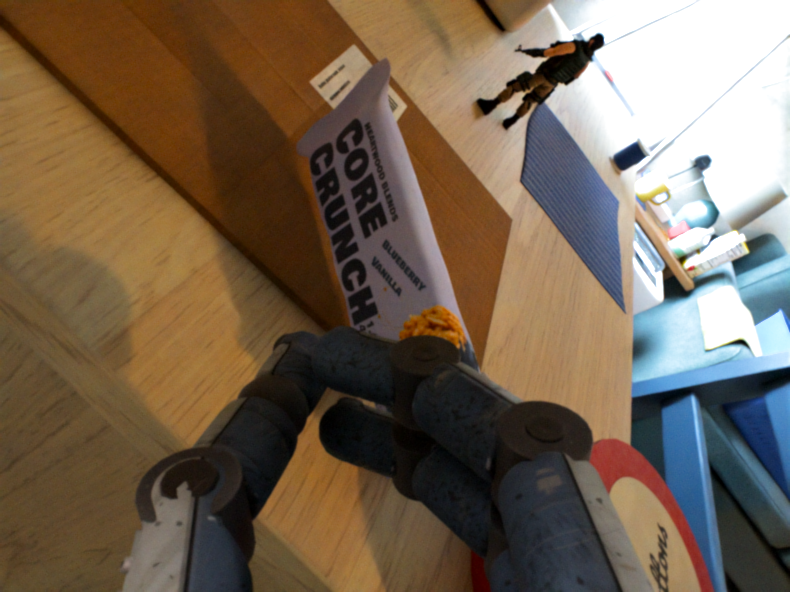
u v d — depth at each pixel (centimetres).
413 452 13.6
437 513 13.1
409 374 12.6
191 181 21.3
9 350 18.9
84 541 25.1
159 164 20.6
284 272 22.7
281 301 22.5
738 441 178.5
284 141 26.4
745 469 179.3
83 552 25.8
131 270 18.4
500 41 62.5
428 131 38.1
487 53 57.0
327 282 24.3
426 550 22.2
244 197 22.9
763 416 174.7
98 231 18.2
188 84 23.5
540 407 11.3
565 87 75.6
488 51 57.6
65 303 16.4
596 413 38.5
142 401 16.9
